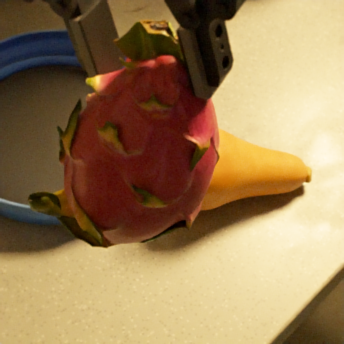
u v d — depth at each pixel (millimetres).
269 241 714
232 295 688
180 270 698
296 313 683
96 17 421
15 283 687
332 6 848
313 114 781
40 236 709
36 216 693
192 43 388
